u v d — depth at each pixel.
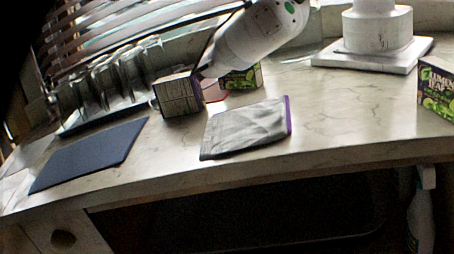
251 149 0.424
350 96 0.515
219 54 0.394
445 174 0.706
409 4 0.719
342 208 0.872
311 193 0.915
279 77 0.590
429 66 0.432
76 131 0.543
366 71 0.586
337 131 0.443
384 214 0.679
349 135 0.435
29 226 0.426
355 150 0.425
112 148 0.457
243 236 0.812
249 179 0.470
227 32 0.375
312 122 0.463
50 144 0.531
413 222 0.712
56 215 0.428
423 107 0.484
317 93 0.529
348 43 0.601
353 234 0.645
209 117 0.499
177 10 0.667
